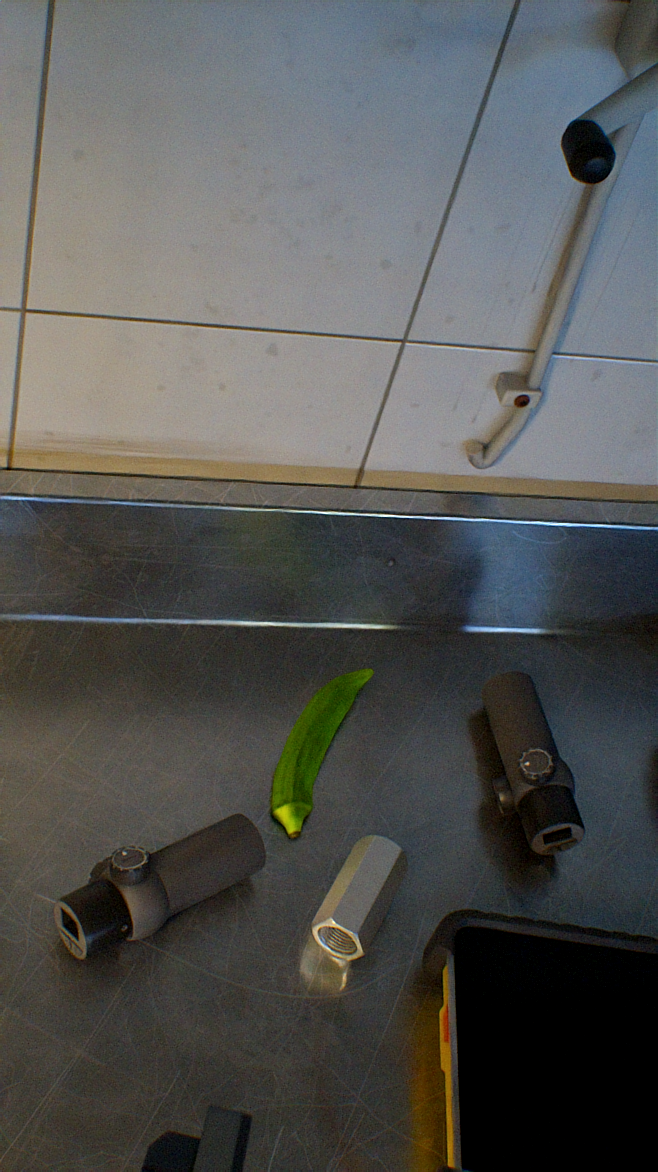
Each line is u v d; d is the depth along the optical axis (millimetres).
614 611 918
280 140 675
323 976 731
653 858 825
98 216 691
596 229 724
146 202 689
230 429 807
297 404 801
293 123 669
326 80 655
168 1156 207
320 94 660
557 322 765
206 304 740
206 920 738
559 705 886
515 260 748
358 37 642
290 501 808
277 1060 697
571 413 838
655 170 719
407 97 668
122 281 721
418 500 832
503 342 789
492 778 838
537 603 900
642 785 859
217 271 725
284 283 737
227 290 735
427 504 831
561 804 791
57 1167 642
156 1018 697
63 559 807
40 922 717
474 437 841
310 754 805
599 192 708
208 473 831
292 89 656
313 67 649
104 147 664
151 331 748
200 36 630
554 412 835
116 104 649
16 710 797
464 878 788
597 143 558
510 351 796
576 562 876
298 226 712
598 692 901
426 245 732
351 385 796
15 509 772
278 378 785
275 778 798
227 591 848
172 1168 204
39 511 776
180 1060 686
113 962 711
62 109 647
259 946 735
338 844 785
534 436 847
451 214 720
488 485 873
